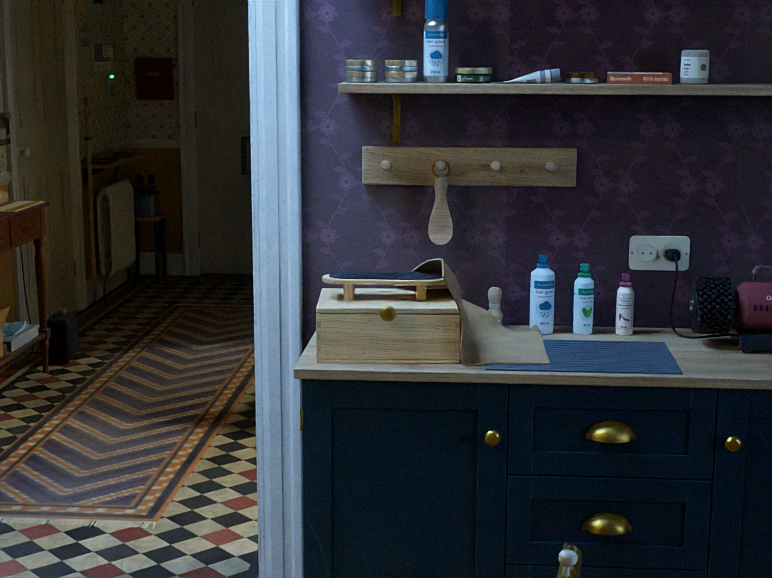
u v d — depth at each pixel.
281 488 3.106
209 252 8.474
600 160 2.915
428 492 2.637
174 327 6.932
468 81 2.785
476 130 2.923
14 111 6.268
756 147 2.884
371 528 2.662
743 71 2.853
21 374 5.967
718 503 2.587
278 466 3.096
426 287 2.826
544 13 2.861
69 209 7.212
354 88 2.777
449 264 2.989
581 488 2.602
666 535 2.617
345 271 3.011
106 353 6.372
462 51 2.891
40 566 3.791
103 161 7.417
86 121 7.289
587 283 2.857
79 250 7.319
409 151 2.927
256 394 3.223
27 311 6.570
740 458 2.565
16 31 6.332
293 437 3.074
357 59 2.855
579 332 2.881
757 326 2.729
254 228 3.139
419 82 2.846
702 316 2.719
